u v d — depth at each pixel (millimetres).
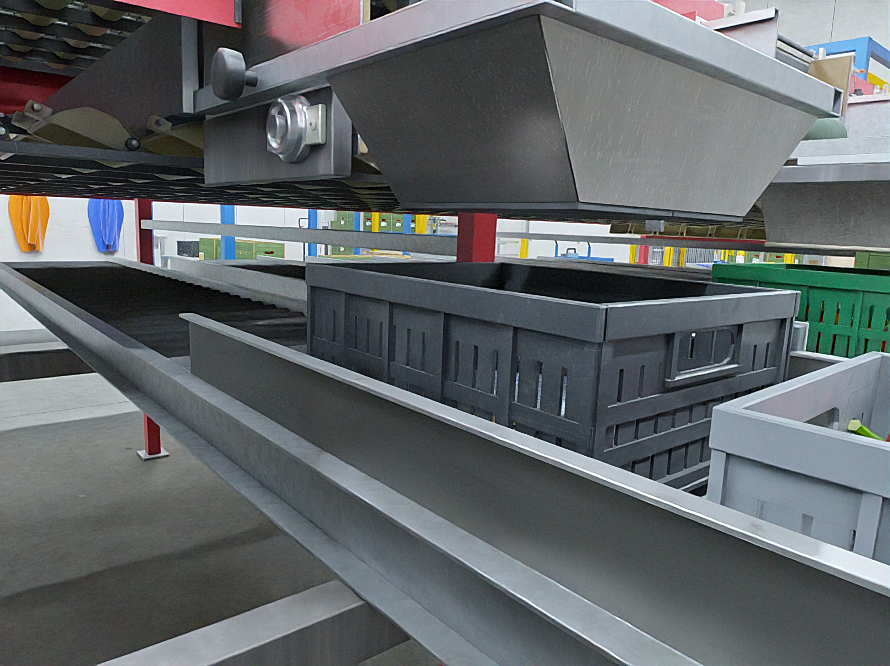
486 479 392
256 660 414
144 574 2112
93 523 2445
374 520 495
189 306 1556
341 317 656
